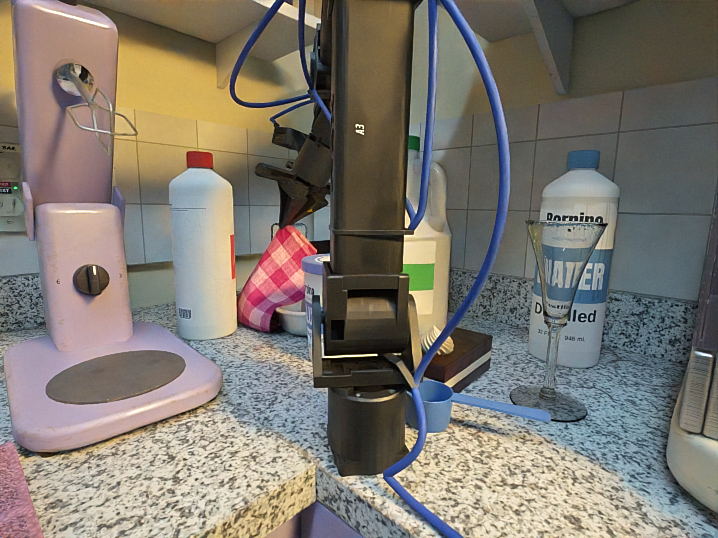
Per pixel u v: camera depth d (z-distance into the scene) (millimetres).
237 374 433
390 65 247
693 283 475
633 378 440
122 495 250
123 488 257
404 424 287
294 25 658
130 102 653
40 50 367
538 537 224
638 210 506
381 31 243
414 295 550
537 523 234
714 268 460
